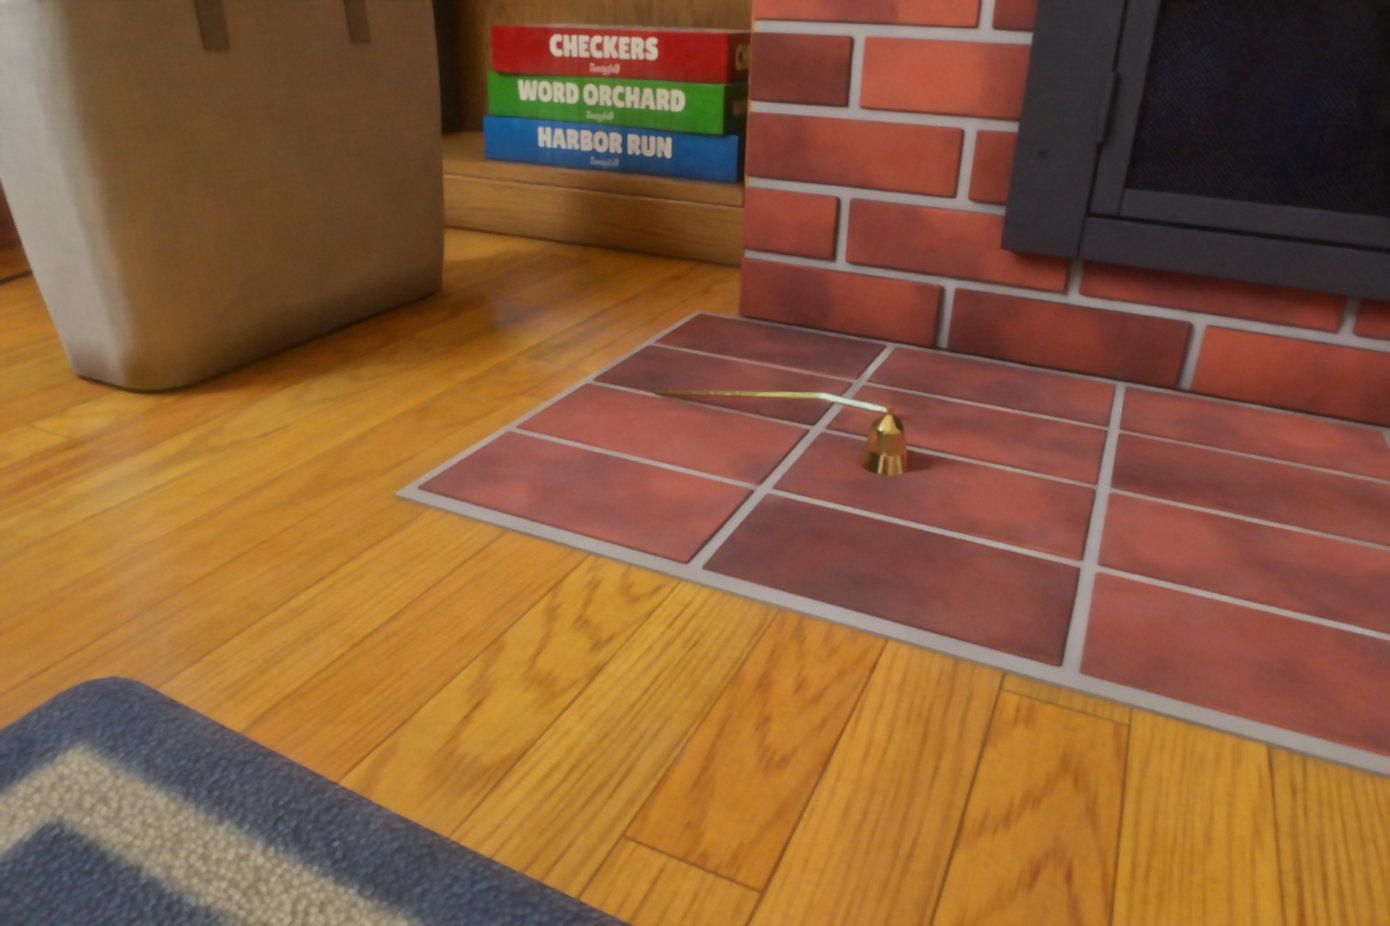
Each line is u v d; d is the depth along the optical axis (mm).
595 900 324
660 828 354
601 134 1155
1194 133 682
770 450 647
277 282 780
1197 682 431
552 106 1172
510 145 1215
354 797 358
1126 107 691
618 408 707
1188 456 655
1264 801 370
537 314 925
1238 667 442
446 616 473
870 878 335
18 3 583
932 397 742
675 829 354
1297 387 731
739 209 1076
